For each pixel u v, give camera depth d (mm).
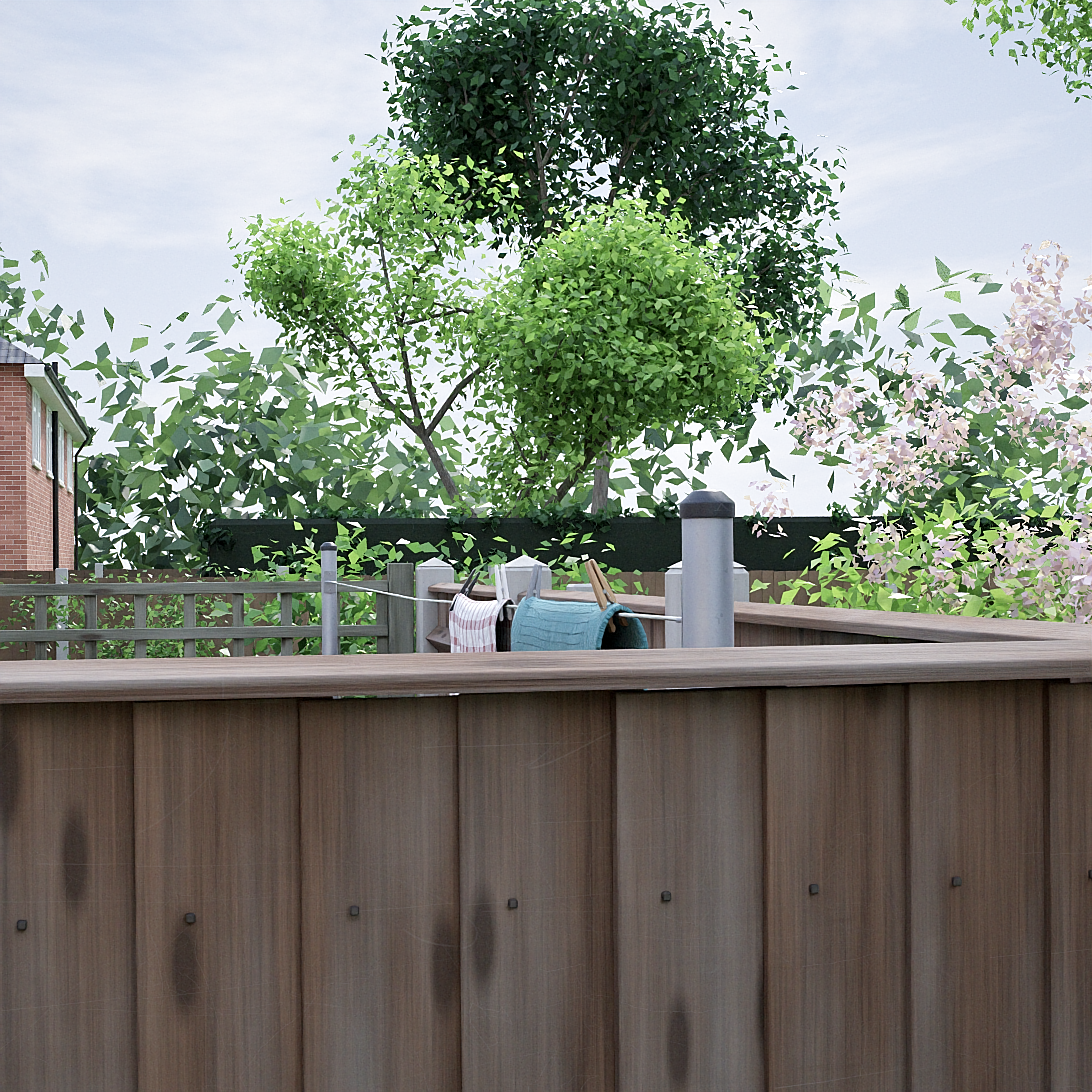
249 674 1112
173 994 1117
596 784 1179
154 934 1114
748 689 1201
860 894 1211
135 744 1113
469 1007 1152
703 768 1189
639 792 1176
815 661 1186
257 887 1133
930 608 4227
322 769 1137
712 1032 1189
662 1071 1179
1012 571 4280
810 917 1200
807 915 1199
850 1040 1208
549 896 1168
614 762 1176
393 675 1126
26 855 1102
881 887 1215
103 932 1115
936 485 4522
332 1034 1137
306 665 1131
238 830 1130
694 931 1186
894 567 4599
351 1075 1140
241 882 1130
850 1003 1208
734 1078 1194
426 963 1153
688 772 1186
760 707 1202
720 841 1192
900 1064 1218
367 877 1144
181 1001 1119
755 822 1200
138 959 1111
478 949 1154
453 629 2766
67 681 1087
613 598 1817
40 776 1105
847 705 1209
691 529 1487
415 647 5818
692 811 1187
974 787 1226
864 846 1212
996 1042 1229
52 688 1084
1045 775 1239
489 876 1157
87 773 1113
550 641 2025
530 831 1165
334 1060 1137
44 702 1083
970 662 1202
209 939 1124
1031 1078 1236
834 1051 1204
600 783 1179
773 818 1193
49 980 1105
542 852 1167
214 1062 1124
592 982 1176
